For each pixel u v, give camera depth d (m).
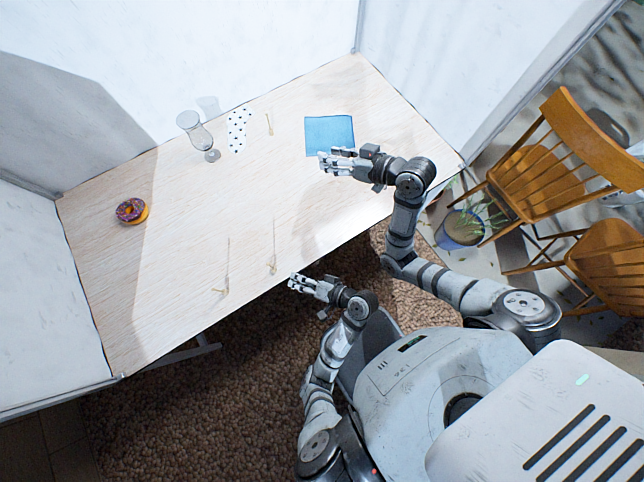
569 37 0.552
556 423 0.178
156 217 0.922
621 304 1.094
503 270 1.614
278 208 0.924
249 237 0.892
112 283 0.851
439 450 0.196
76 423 1.369
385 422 0.345
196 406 1.426
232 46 0.866
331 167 0.585
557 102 0.858
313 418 0.505
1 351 0.552
